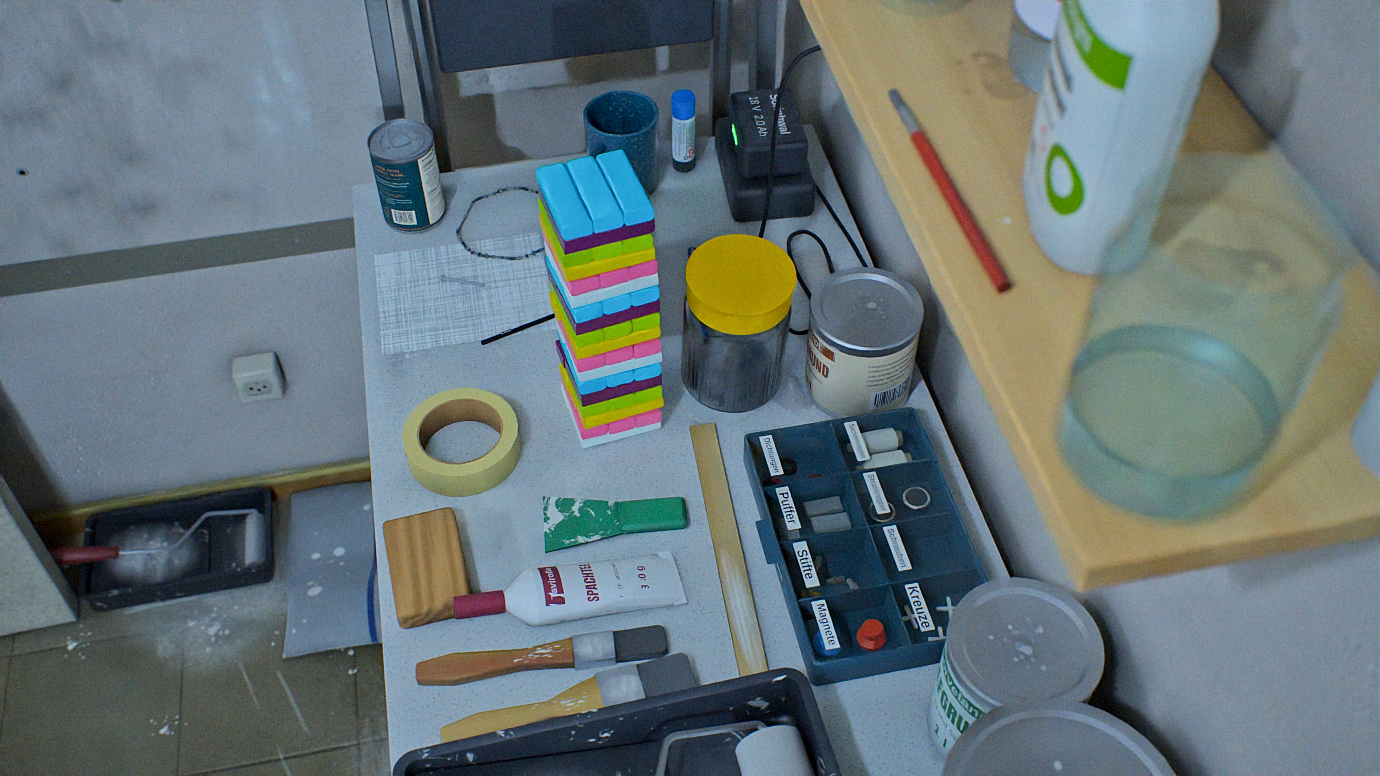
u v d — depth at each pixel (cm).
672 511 118.5
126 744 192.3
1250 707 81.8
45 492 209.8
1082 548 53.1
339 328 197.3
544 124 178.2
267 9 158.1
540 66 171.5
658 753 103.7
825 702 107.5
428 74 147.2
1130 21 53.9
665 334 134.4
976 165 68.8
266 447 212.6
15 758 191.0
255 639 203.6
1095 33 55.4
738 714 104.7
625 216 105.6
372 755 191.0
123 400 198.9
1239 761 84.1
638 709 100.5
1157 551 53.0
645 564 114.9
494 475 120.7
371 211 146.9
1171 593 89.6
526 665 108.7
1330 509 54.3
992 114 71.6
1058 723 90.0
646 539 118.0
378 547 117.6
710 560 116.5
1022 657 96.1
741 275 119.3
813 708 100.5
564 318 116.0
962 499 120.7
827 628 107.4
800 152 140.0
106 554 205.8
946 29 76.8
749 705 104.1
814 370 124.9
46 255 177.2
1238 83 72.6
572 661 108.7
